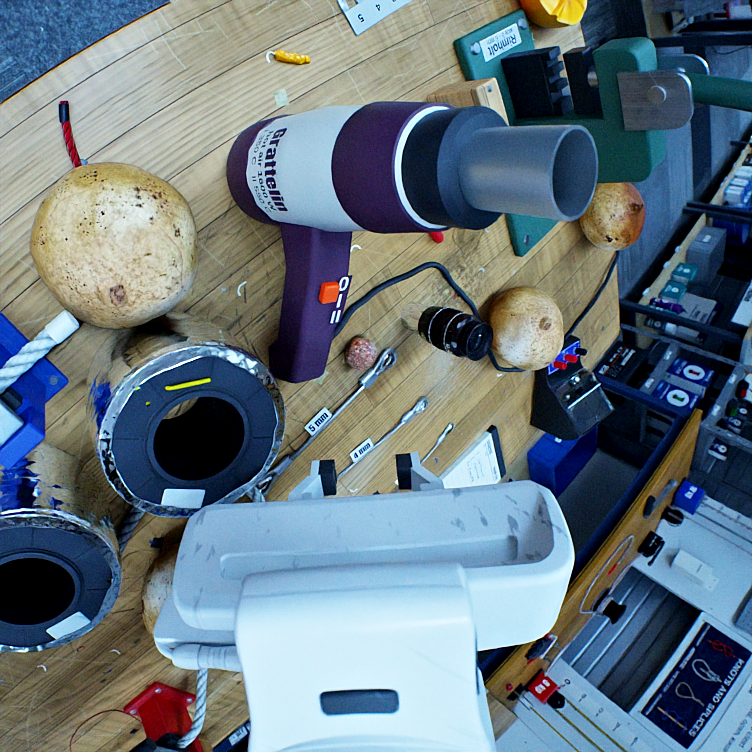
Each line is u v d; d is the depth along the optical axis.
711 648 1.529
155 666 0.475
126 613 0.426
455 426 0.609
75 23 0.822
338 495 0.531
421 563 0.117
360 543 0.211
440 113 0.179
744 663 1.409
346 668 0.106
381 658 0.105
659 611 1.916
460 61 0.399
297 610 0.107
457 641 0.103
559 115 0.407
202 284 0.355
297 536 0.220
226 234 0.350
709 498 1.976
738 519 1.825
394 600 0.106
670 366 2.234
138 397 0.261
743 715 1.277
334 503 0.238
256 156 0.285
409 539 0.209
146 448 0.273
